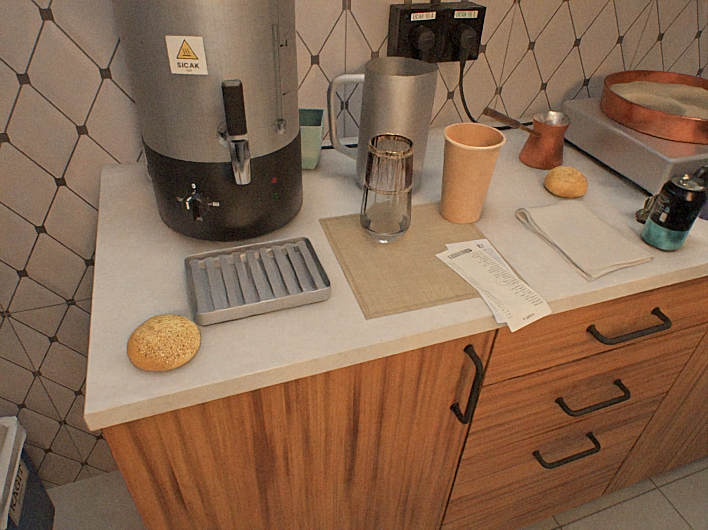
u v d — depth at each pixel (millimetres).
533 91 1134
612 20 1096
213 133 621
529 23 1032
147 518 675
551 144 937
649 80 1062
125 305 626
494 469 966
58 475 1335
